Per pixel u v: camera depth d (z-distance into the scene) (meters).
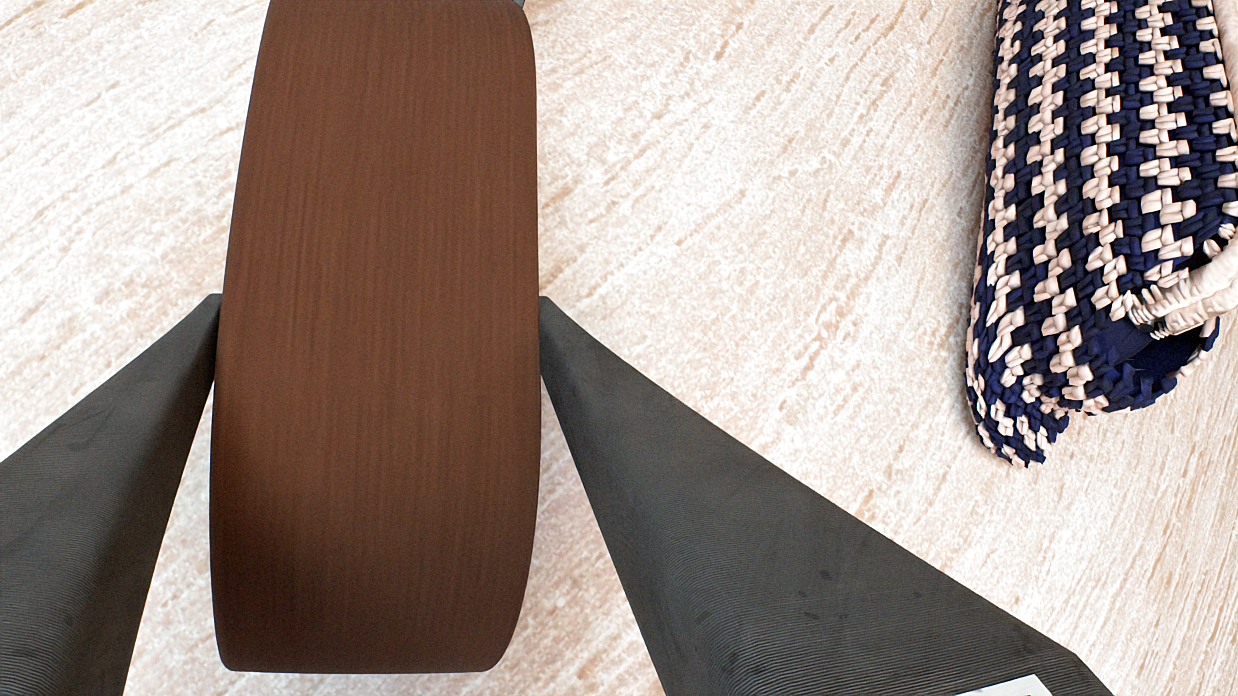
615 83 0.304
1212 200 0.232
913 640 0.073
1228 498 0.381
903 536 0.291
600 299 0.275
